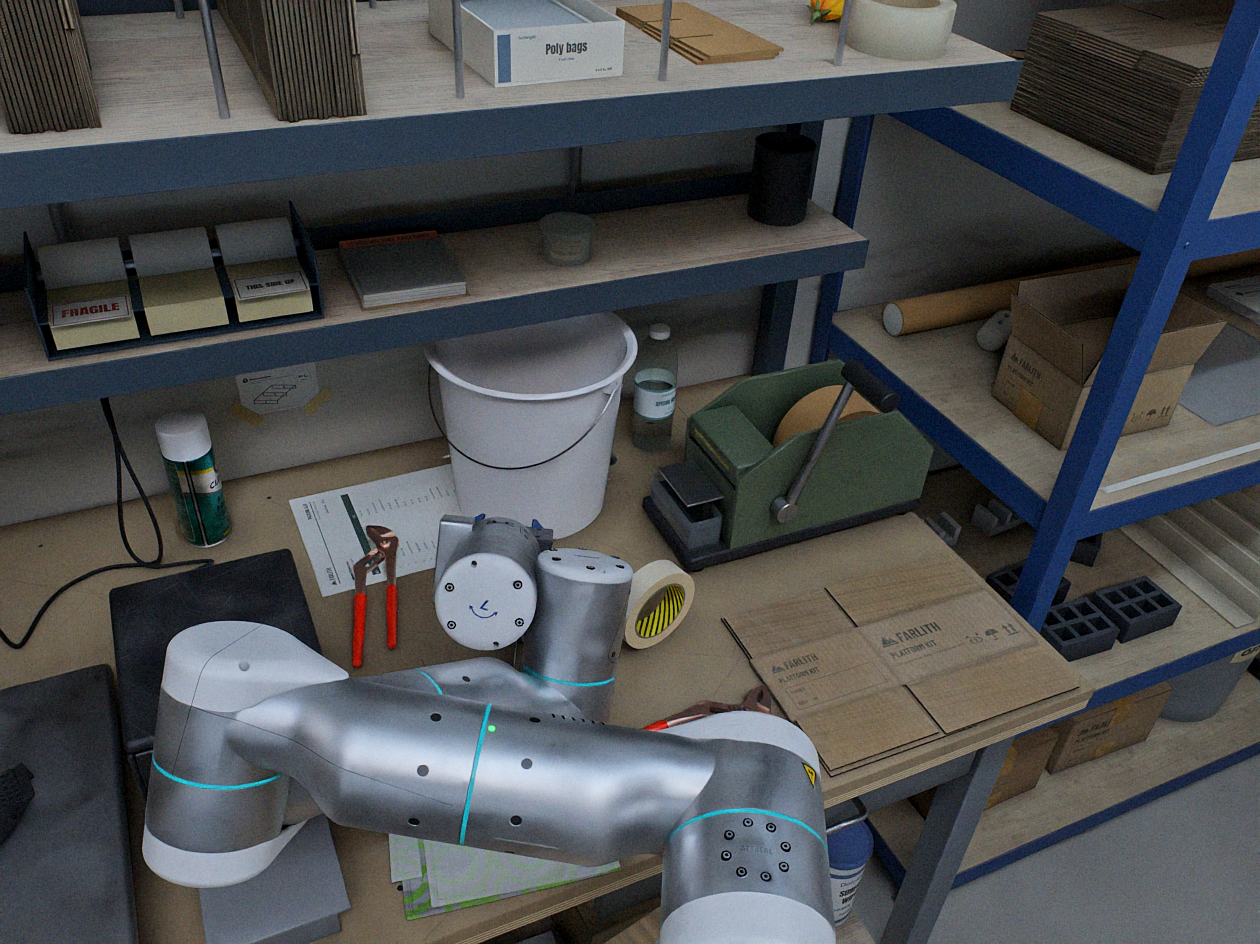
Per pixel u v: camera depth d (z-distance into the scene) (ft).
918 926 5.399
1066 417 4.942
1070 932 6.594
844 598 4.577
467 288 4.155
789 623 4.435
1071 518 4.606
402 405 5.264
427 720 2.464
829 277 5.843
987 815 6.866
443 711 2.497
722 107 3.297
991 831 6.770
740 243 4.624
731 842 2.347
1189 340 4.842
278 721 2.446
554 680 3.445
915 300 5.792
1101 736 7.098
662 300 4.418
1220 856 7.091
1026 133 4.498
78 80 2.651
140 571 4.519
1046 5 5.510
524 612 3.346
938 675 4.245
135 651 3.447
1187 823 7.288
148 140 2.663
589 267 4.359
